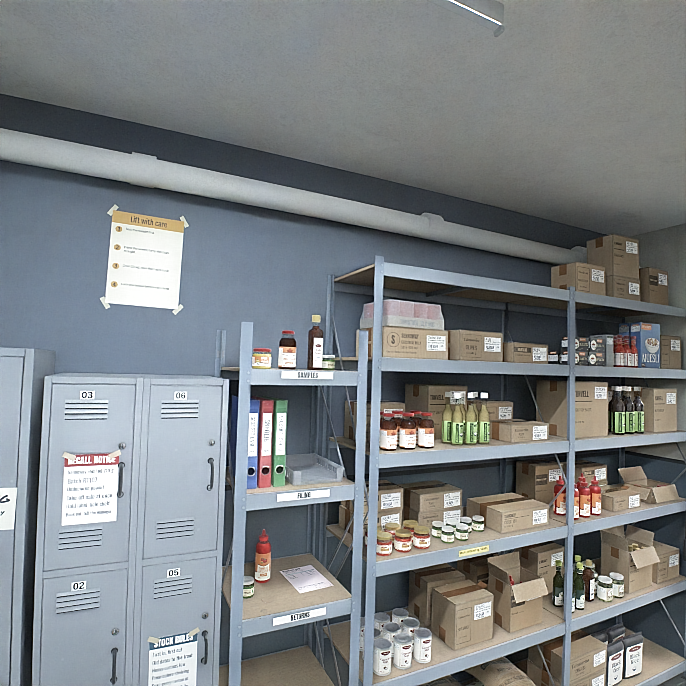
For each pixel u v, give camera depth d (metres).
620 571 2.539
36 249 1.697
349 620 2.182
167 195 1.911
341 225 2.263
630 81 1.492
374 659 1.801
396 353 1.881
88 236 1.776
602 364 2.443
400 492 2.098
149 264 1.869
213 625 1.501
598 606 2.349
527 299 2.553
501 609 2.149
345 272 2.263
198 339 1.945
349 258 2.275
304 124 1.857
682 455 2.769
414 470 2.394
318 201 2.055
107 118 1.820
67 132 1.755
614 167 2.134
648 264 3.066
